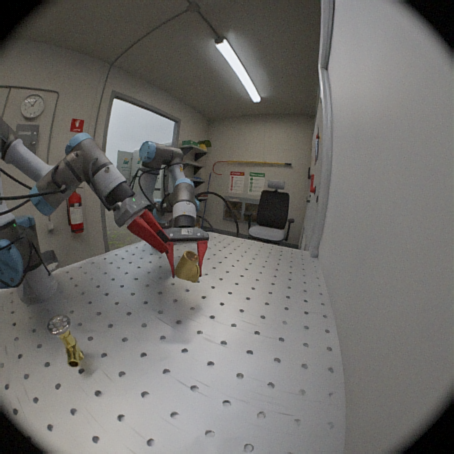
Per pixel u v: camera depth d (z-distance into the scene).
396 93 0.104
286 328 0.288
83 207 1.336
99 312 0.265
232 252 0.696
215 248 0.727
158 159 0.494
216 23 0.703
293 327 0.290
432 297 0.061
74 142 0.187
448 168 0.050
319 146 1.067
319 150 1.065
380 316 0.139
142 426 0.085
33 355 0.095
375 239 0.209
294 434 0.083
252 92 1.776
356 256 0.278
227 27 0.749
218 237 0.891
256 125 2.669
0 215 0.096
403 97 0.092
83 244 1.384
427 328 0.053
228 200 3.156
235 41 0.928
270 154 2.674
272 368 0.197
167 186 5.293
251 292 0.420
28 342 0.108
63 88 0.724
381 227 0.194
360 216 0.287
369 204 0.246
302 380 0.167
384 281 0.157
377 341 0.122
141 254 0.583
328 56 0.398
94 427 0.055
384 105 0.147
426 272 0.079
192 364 0.201
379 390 0.068
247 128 2.757
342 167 0.443
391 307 0.123
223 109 2.546
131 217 0.243
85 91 0.947
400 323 0.095
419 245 0.098
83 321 0.223
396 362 0.071
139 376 0.159
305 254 0.719
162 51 1.027
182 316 0.311
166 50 1.021
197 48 1.037
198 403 0.136
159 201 0.640
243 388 0.164
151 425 0.091
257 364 0.207
